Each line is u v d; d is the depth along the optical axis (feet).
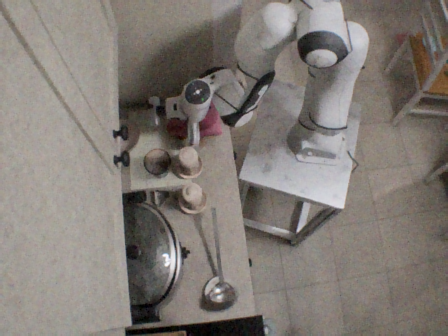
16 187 1.217
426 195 7.587
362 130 8.040
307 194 4.618
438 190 7.620
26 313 1.092
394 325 6.767
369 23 8.966
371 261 7.172
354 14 9.046
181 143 4.678
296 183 4.660
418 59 6.897
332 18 2.657
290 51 8.649
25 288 1.120
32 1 1.381
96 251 2.087
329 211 4.801
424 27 6.376
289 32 2.830
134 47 3.813
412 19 9.064
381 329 6.751
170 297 3.777
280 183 4.660
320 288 7.023
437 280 7.022
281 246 7.277
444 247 7.233
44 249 1.385
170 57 4.057
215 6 3.408
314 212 7.484
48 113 1.587
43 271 1.342
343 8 9.099
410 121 8.123
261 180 4.671
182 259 3.941
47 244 1.421
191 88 3.599
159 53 3.966
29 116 1.381
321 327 6.792
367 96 8.303
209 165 4.593
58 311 1.353
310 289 7.019
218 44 3.949
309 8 2.712
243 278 4.186
